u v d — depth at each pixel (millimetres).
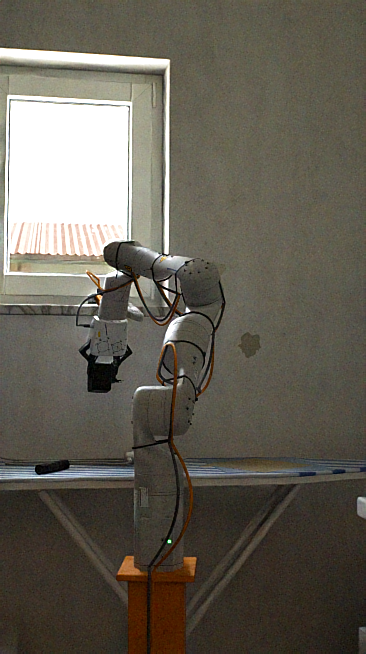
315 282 2531
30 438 2360
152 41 2482
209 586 2235
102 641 2365
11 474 2007
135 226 2556
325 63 2573
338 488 2509
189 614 2412
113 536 2386
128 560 1519
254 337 2488
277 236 2517
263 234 2510
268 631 2449
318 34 2574
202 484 2030
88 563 2370
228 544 2442
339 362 2530
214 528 2438
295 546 2477
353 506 2514
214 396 2458
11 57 2475
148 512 1447
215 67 2511
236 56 2525
